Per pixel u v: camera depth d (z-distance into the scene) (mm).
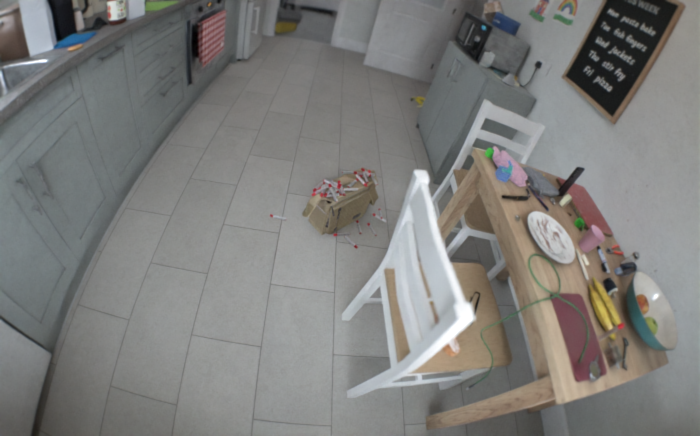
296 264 1437
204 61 1739
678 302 638
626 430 681
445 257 555
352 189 1479
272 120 2185
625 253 927
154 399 876
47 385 721
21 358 564
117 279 1126
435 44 3183
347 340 1248
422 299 648
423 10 2872
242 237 1459
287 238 1522
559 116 1386
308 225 1609
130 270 1175
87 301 1011
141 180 1522
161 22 1198
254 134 2022
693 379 489
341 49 3737
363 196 1577
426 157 2339
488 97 1586
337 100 2630
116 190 1213
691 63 556
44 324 721
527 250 757
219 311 1188
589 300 691
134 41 1024
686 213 650
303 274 1411
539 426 1107
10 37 527
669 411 535
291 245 1501
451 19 2951
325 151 2069
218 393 972
